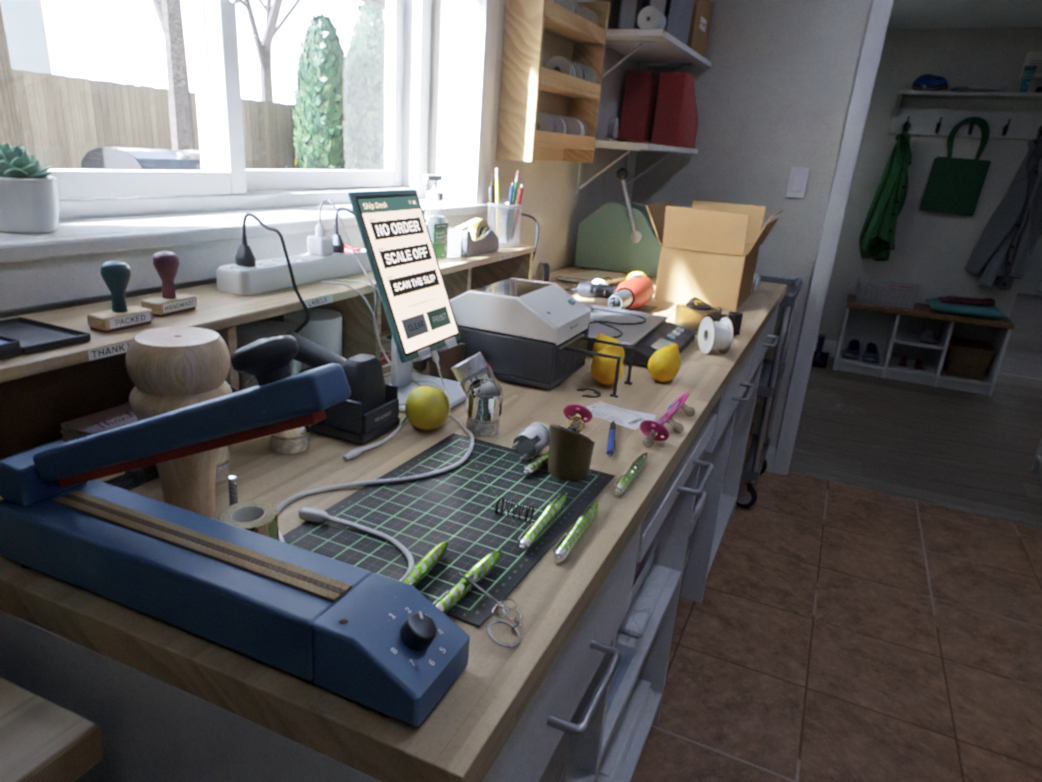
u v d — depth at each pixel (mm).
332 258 1210
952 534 2821
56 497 676
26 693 597
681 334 1614
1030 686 2022
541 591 687
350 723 520
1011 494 3218
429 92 1848
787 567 2496
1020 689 2007
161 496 808
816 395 4377
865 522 2858
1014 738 1833
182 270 1078
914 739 1798
